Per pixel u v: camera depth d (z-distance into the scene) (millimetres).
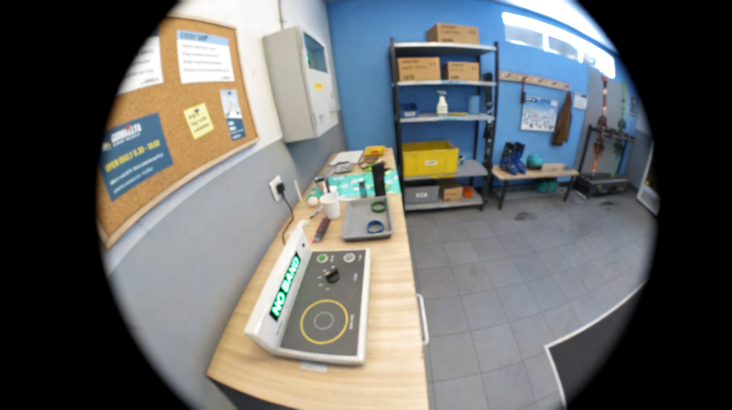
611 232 1410
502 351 894
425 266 1622
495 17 1386
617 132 1571
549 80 1644
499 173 2031
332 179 1144
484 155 2120
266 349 317
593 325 754
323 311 396
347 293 436
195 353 256
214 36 329
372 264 564
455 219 2130
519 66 1653
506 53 1597
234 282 461
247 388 253
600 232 1473
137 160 195
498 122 2036
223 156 441
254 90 591
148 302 190
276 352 317
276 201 741
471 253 1669
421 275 1545
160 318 205
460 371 856
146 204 217
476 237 1836
